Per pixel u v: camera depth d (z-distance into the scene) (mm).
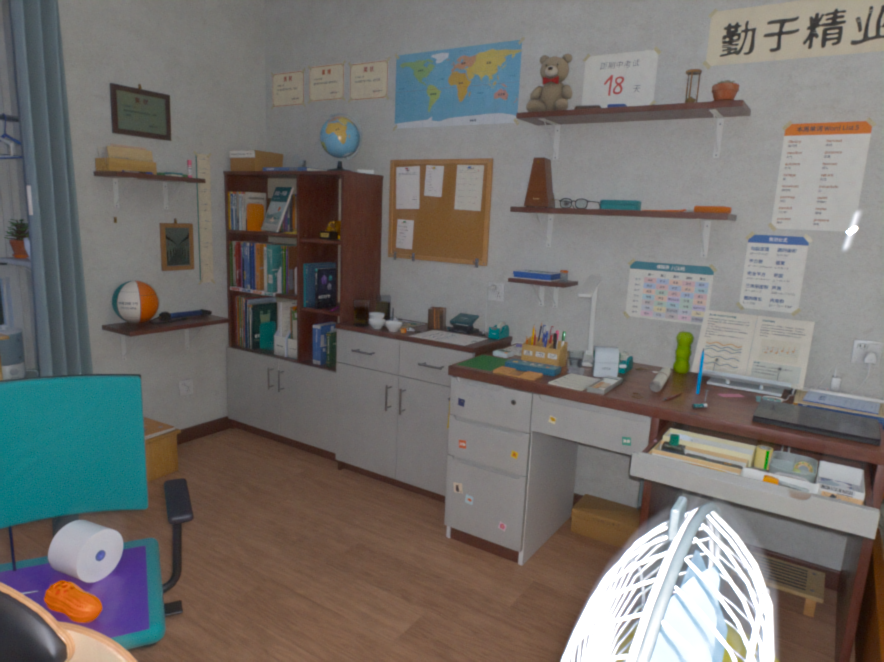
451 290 3073
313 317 3332
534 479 2358
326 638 1926
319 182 3225
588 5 2509
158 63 3031
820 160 2149
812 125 2147
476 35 2801
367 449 3026
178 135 3174
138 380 1554
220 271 3508
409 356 2798
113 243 2973
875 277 2110
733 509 2477
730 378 2227
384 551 2437
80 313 2840
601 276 2640
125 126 2930
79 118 2763
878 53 2020
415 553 2433
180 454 3293
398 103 3087
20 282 3086
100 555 1470
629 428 2040
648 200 2488
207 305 3468
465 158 2923
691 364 2487
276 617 2015
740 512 2464
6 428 1469
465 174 2921
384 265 3285
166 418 3353
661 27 2370
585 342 2723
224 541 2458
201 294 3425
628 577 451
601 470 2767
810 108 2144
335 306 3314
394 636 1949
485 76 2805
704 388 2228
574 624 2047
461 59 2859
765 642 339
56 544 1436
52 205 2577
